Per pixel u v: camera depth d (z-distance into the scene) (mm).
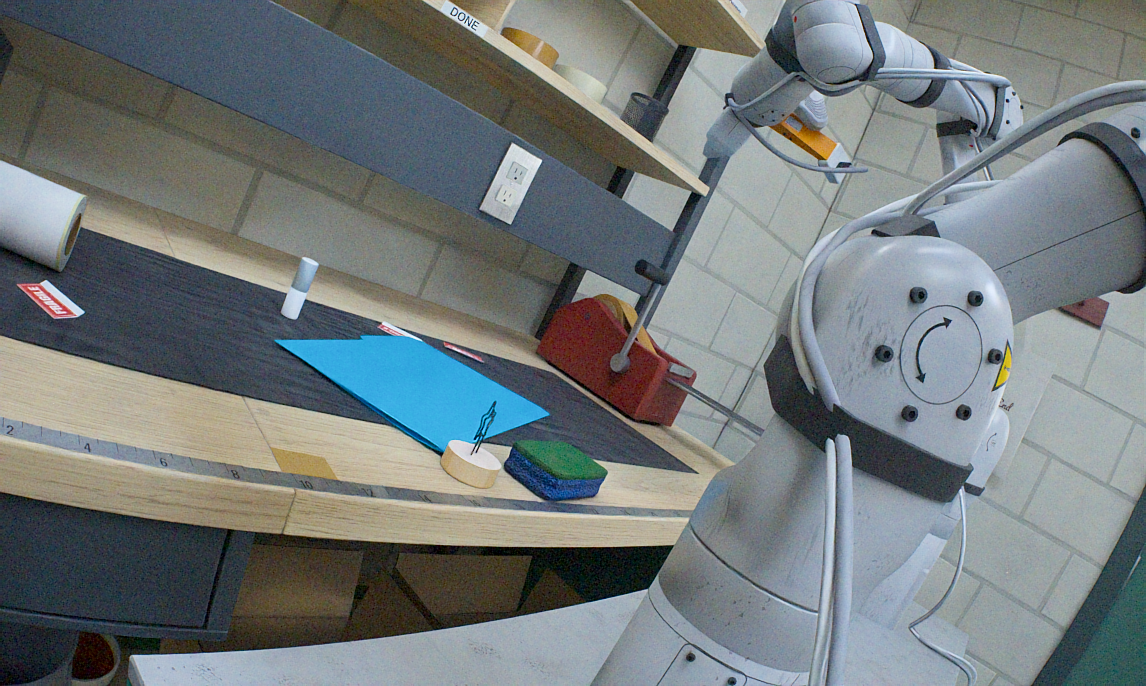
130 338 462
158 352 471
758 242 2051
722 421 2330
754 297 2157
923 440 248
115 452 322
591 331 1256
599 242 1240
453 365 913
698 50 1571
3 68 445
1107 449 1527
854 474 250
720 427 2336
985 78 565
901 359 244
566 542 626
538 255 1501
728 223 1913
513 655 431
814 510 253
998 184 316
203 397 453
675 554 298
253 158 1006
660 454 1022
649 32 1448
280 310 762
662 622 282
